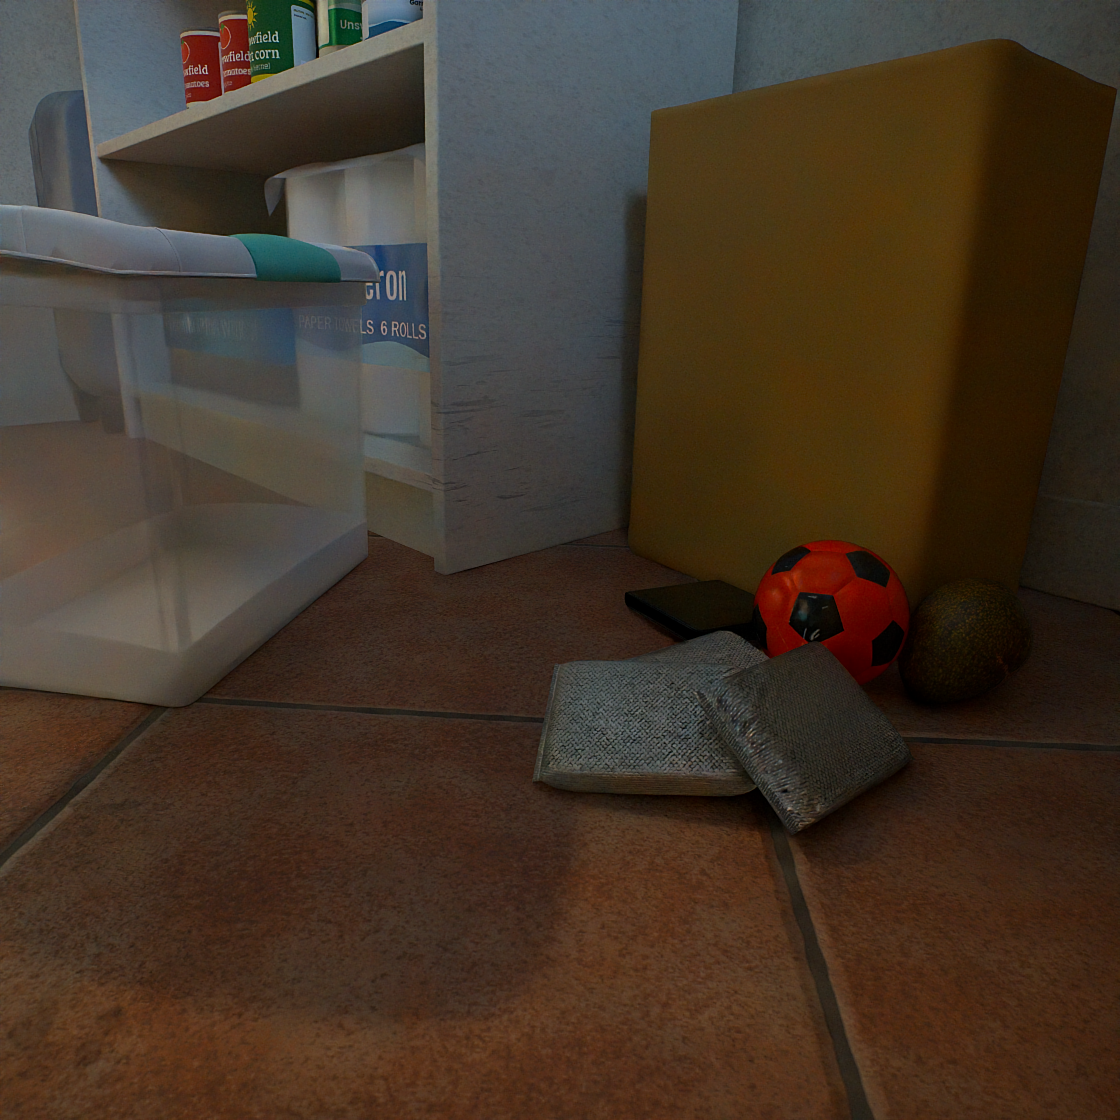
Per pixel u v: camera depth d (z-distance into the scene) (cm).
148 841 37.2
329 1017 28.5
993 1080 26.5
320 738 46.3
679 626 61.1
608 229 76.5
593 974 30.7
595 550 81.2
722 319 66.1
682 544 74.4
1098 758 46.0
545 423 77.0
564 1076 26.5
